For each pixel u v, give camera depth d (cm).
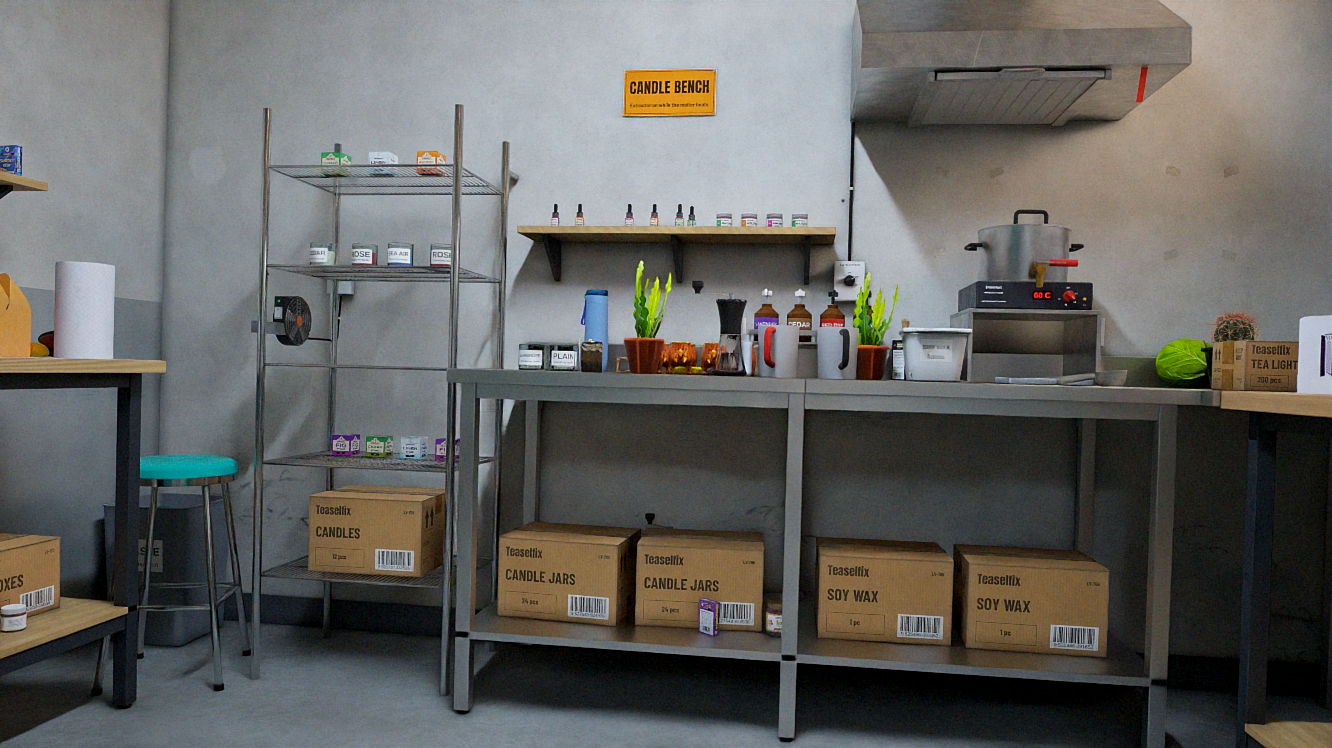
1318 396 159.5
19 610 204.9
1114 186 269.4
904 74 234.3
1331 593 252.3
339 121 304.3
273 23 307.5
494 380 226.2
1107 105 255.1
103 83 284.1
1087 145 270.4
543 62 294.1
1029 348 273.2
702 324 287.3
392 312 302.1
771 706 245.6
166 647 279.8
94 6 279.3
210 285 311.5
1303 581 262.7
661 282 289.1
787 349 224.3
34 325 261.1
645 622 241.8
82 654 270.5
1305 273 262.0
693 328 287.7
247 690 245.8
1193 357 245.1
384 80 301.9
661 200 288.9
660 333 289.3
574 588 242.9
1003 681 270.5
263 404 254.3
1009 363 272.4
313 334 306.2
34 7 257.2
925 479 277.9
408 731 221.8
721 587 239.9
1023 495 273.8
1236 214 264.6
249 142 309.0
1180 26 219.8
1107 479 270.3
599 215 291.8
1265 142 263.3
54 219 267.0
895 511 279.2
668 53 288.2
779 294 283.8
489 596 298.0
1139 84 224.4
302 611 306.7
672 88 287.4
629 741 219.8
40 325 263.2
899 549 243.6
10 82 250.2
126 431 228.0
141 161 301.9
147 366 226.0
